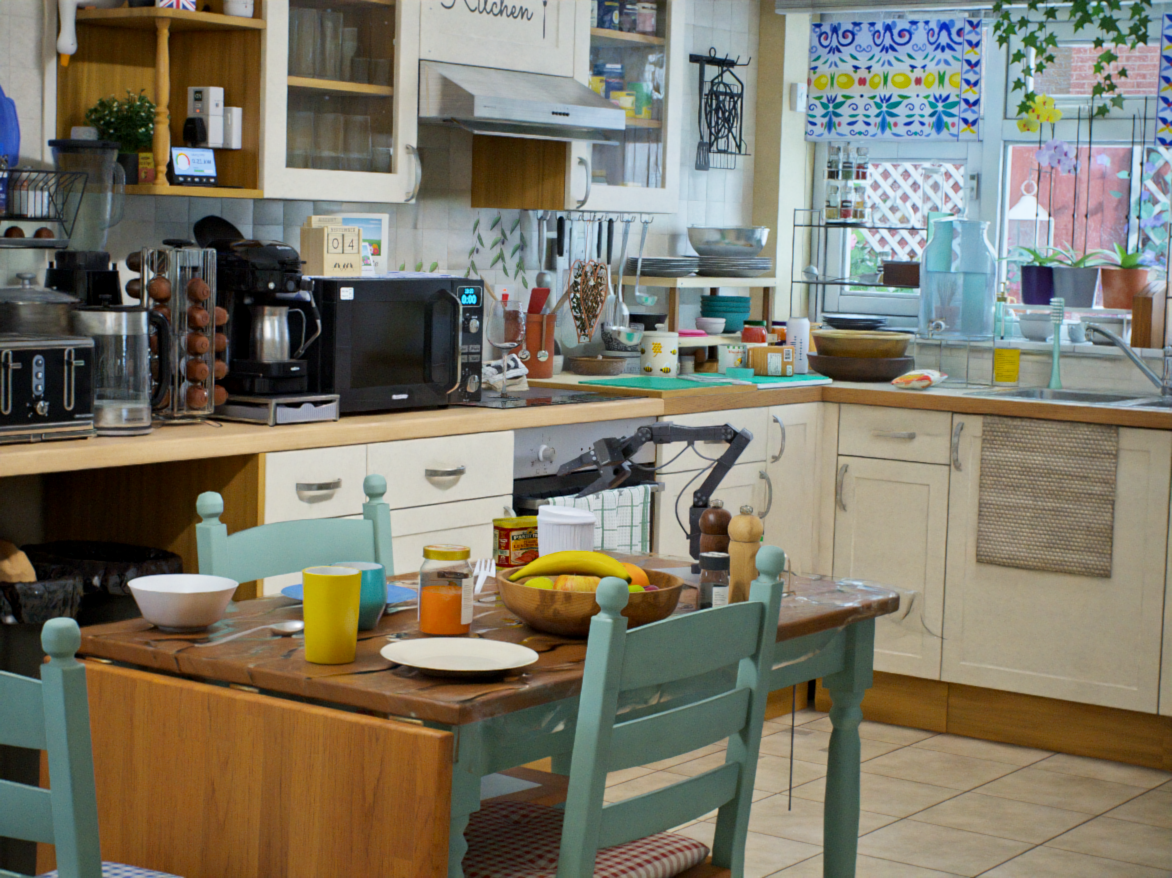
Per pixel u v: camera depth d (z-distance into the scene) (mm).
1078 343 6444
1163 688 5671
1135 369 6286
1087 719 5852
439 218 5738
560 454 5222
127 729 3018
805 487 6130
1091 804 5374
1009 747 5946
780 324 6711
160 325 4323
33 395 4014
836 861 3697
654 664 2858
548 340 5831
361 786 2784
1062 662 5829
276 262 4542
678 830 5036
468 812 2837
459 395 5027
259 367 4558
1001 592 5917
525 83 5361
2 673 2435
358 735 2785
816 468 6172
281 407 4503
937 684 6089
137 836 3012
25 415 4004
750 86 6906
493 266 5935
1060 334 6628
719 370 6209
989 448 5900
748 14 6864
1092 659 5781
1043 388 6296
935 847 4956
